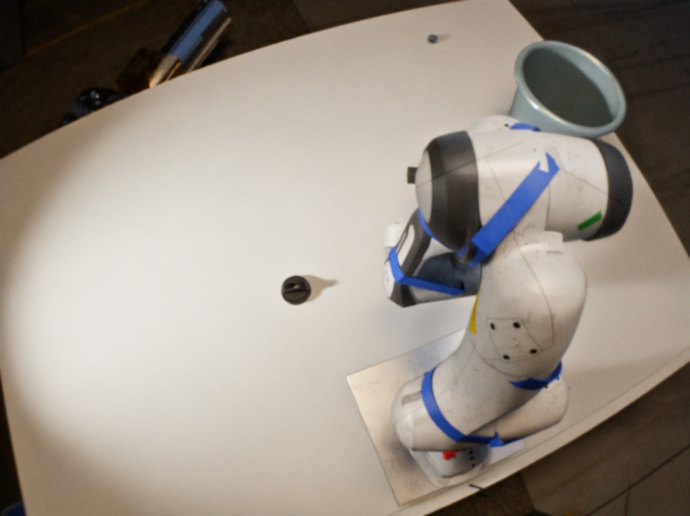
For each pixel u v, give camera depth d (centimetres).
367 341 98.7
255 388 95.4
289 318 100.9
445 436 53.7
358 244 107.0
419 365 94.8
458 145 38.2
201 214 110.8
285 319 100.9
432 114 120.5
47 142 122.0
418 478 86.1
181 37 190.7
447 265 75.7
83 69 240.5
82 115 157.4
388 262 78.2
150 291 103.8
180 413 93.4
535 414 54.5
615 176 36.5
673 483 149.9
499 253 39.1
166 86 127.2
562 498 152.1
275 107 122.4
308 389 95.2
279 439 91.4
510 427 54.7
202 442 91.1
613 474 153.9
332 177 113.7
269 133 119.1
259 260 106.1
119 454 89.7
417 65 127.3
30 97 235.4
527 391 44.5
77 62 243.6
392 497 86.4
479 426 50.7
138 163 117.1
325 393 94.8
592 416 90.8
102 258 107.2
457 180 37.3
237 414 93.4
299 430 92.0
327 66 127.6
